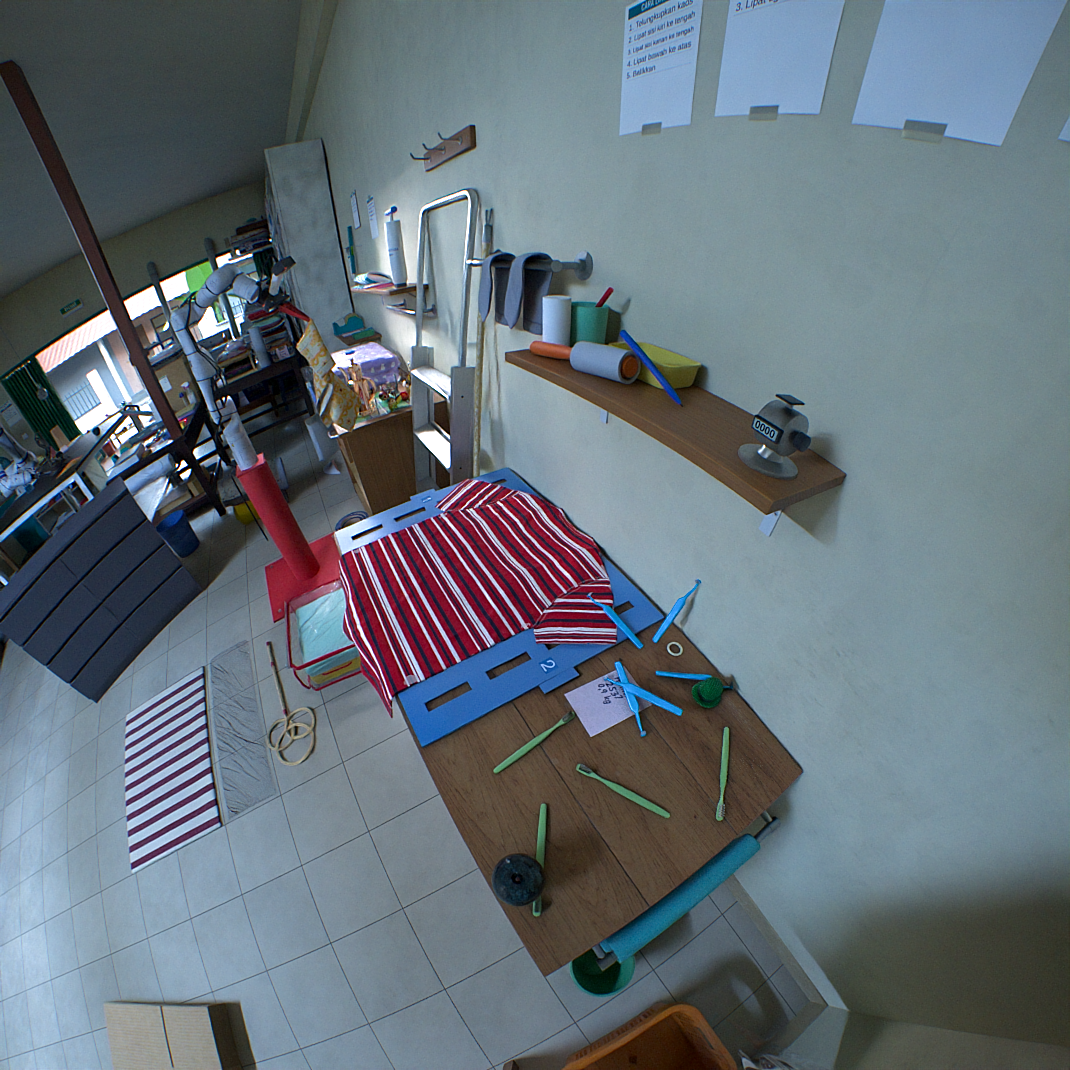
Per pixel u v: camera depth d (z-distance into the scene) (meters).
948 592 0.326
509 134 0.384
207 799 1.268
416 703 0.737
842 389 0.329
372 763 1.407
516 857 0.531
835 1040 0.671
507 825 0.627
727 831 0.617
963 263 0.133
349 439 1.295
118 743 1.368
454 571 0.916
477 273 0.774
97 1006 0.690
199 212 1.911
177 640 1.722
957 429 0.237
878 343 0.259
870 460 0.347
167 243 1.962
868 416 0.320
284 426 3.217
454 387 0.979
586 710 0.741
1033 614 0.234
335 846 1.231
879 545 0.388
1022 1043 0.235
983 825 0.345
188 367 1.964
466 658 0.792
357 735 1.466
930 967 0.462
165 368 1.800
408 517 1.050
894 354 0.252
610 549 0.956
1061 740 0.226
